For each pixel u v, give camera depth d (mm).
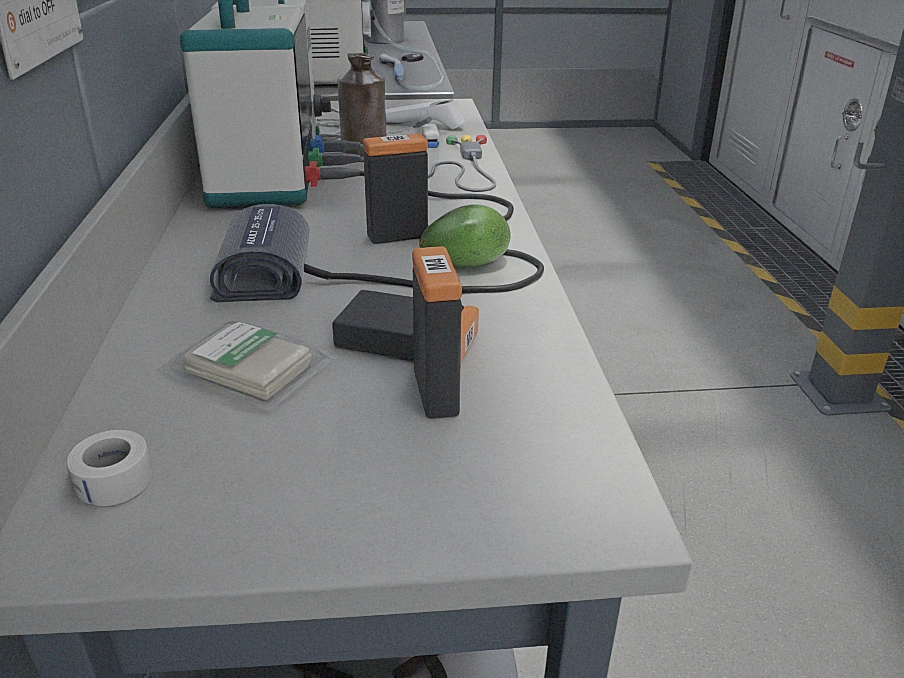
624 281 2756
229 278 799
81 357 665
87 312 683
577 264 2873
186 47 895
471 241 819
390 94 1554
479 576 484
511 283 816
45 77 675
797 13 3027
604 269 2839
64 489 547
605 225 3197
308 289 816
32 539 504
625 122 4453
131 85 917
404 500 542
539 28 4160
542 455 585
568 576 489
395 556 497
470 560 495
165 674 952
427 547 504
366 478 562
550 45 4210
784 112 3172
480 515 530
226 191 988
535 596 496
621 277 2784
